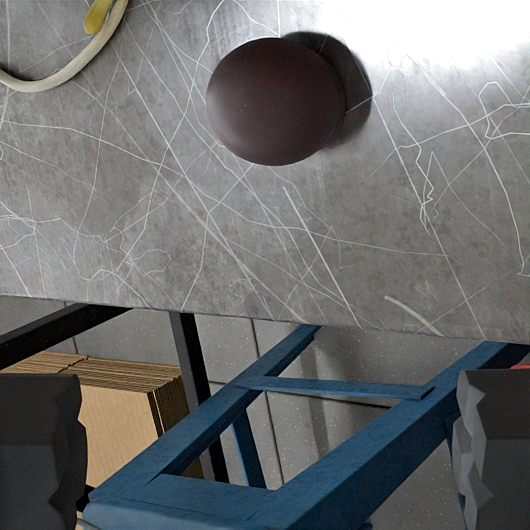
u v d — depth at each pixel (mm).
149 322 1615
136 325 1636
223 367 1547
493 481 118
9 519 120
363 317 247
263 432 1541
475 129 213
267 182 251
